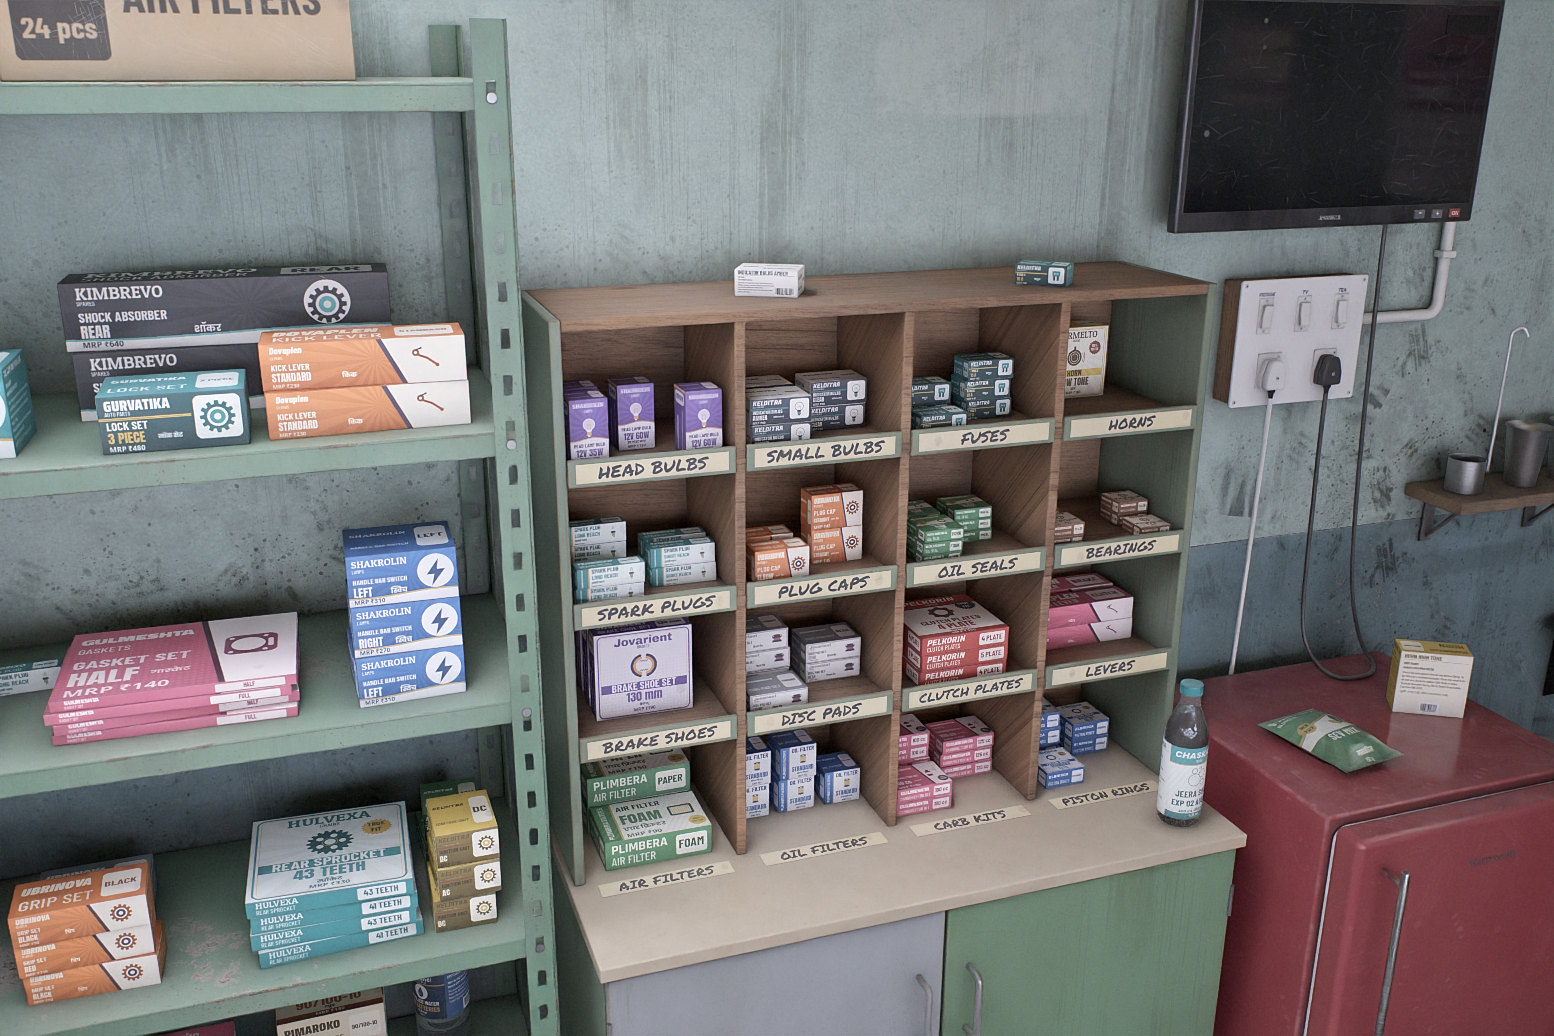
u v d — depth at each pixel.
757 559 1.809
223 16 1.344
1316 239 2.221
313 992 1.625
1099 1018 1.991
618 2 1.753
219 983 1.614
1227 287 2.179
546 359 1.638
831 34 1.857
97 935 1.574
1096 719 2.188
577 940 1.866
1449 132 2.151
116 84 1.280
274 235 1.699
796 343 1.961
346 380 1.474
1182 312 1.954
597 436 1.686
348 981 1.636
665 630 1.851
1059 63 1.981
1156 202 2.102
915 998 1.863
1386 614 2.520
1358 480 2.331
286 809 1.926
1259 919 2.065
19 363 1.443
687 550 1.819
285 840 1.744
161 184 1.641
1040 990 1.936
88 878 1.605
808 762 2.012
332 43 1.387
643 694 1.869
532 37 1.731
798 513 2.042
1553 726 2.766
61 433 1.483
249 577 1.813
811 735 2.166
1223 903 2.006
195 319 1.545
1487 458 2.489
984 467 2.079
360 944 1.678
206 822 1.893
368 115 1.695
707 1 1.790
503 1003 2.106
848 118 1.900
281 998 1.613
